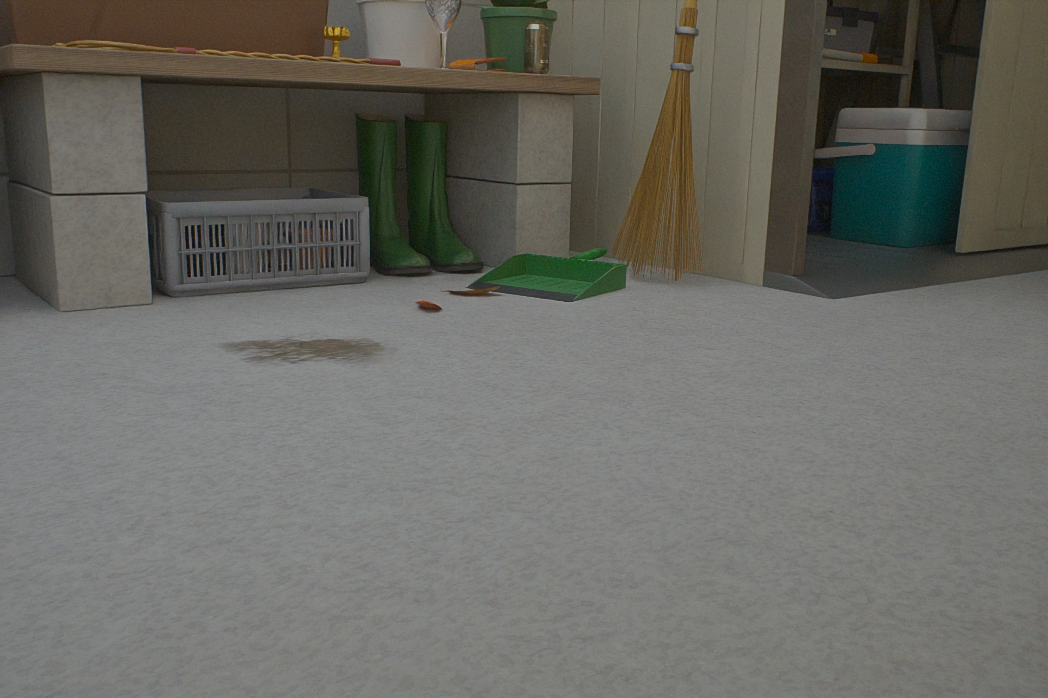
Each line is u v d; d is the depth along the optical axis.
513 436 1.040
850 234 2.583
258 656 0.607
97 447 0.977
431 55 2.115
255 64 1.702
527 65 2.071
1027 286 2.129
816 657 0.620
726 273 2.124
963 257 2.344
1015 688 0.591
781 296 1.934
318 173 2.298
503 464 0.955
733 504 0.867
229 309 1.681
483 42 2.489
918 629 0.658
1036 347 1.528
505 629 0.646
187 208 1.747
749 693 0.579
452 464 0.952
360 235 1.948
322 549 0.759
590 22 2.381
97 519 0.805
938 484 0.928
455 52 2.448
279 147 2.231
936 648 0.634
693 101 2.142
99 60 1.556
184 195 2.022
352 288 1.914
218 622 0.646
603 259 2.398
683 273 2.202
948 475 0.953
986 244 2.412
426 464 0.950
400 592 0.693
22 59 1.493
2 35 1.748
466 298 1.835
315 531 0.791
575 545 0.776
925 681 0.596
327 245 1.918
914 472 0.959
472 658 0.610
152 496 0.856
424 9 2.071
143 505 0.836
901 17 3.342
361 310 1.698
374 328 1.556
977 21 3.133
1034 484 0.934
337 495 0.867
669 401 1.185
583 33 2.406
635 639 0.637
